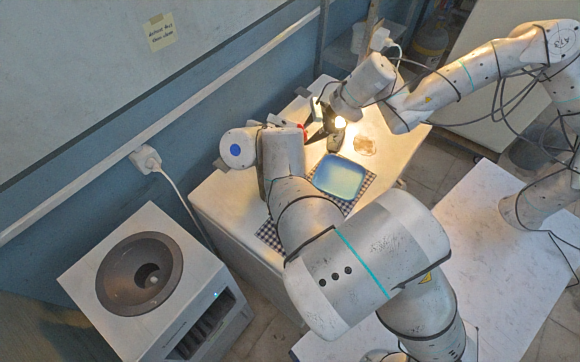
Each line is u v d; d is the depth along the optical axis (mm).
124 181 928
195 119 1040
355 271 302
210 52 935
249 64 1096
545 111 2511
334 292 300
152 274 908
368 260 302
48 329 799
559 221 1124
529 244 1073
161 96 872
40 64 593
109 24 657
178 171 1115
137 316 735
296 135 651
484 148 2095
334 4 1394
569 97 806
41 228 783
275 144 646
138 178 969
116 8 651
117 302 743
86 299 758
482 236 1092
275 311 1640
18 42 548
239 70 1069
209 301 864
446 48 2677
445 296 355
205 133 1125
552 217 1134
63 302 990
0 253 730
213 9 859
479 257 1047
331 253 319
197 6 811
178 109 934
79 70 657
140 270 857
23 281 824
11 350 613
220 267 801
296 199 440
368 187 1087
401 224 306
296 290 312
